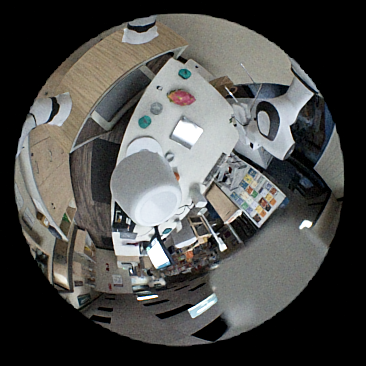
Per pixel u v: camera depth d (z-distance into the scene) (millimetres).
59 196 573
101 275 1487
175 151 510
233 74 517
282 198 1014
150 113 353
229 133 550
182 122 412
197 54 407
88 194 1273
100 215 1647
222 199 1898
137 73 495
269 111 111
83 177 1079
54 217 394
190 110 399
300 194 1401
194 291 2260
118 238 834
